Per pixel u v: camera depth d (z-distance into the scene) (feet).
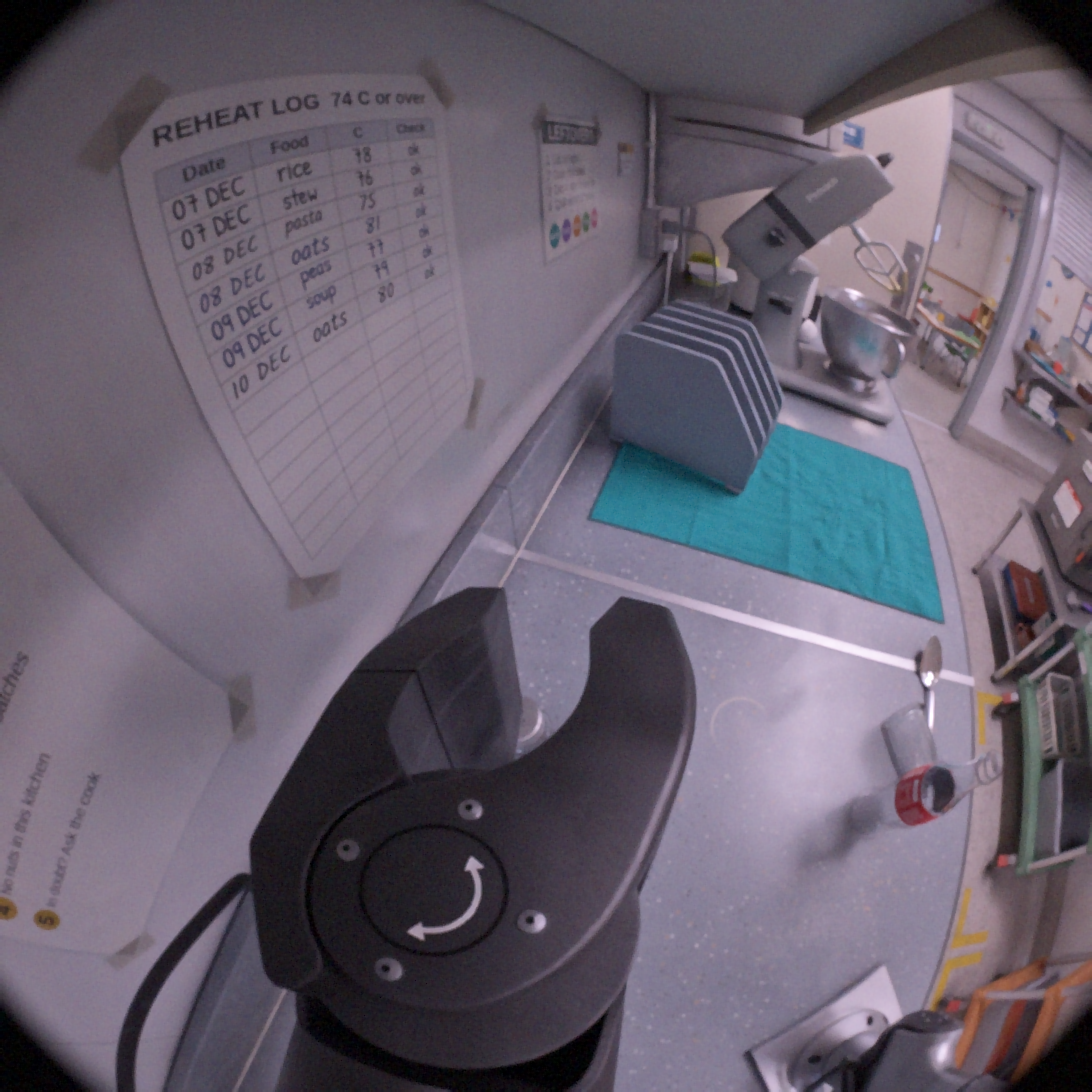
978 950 1.380
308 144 0.407
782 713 1.210
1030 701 2.762
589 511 1.795
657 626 0.376
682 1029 0.598
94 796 0.316
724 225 3.846
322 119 0.396
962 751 0.975
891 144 2.098
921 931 0.598
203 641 0.558
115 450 0.353
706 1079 0.447
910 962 0.532
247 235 0.412
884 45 0.244
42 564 0.265
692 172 2.139
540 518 1.781
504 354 1.294
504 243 1.063
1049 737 2.308
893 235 2.912
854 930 0.695
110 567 0.376
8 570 0.213
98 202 0.180
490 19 0.510
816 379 2.306
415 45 0.428
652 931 0.829
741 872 0.909
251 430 0.564
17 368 0.178
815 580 1.520
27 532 0.239
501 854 0.187
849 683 1.241
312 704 0.864
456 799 0.218
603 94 1.212
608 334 2.167
